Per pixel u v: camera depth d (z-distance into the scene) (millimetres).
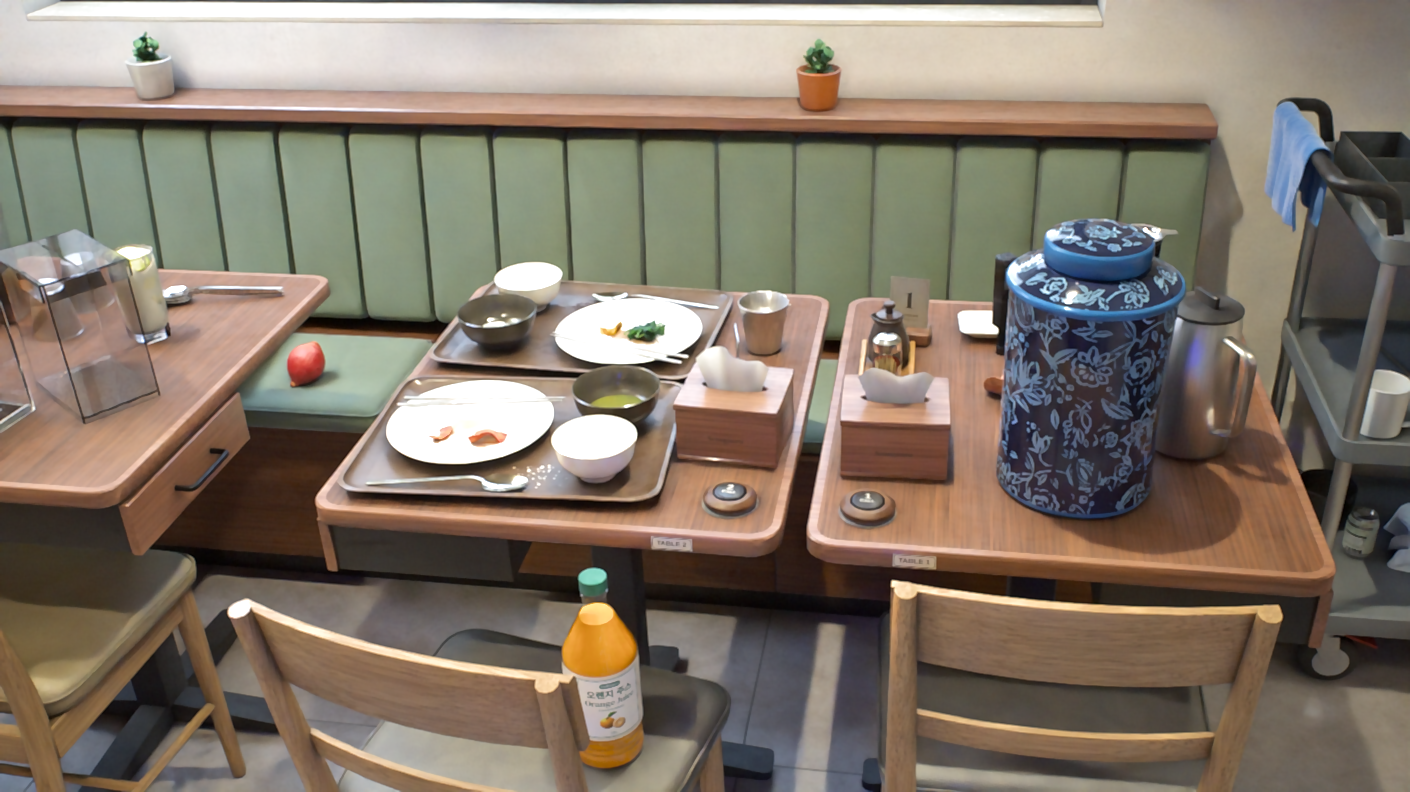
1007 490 1633
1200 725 1663
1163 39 2368
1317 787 2162
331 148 2626
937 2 2520
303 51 2658
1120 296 1457
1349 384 2318
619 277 2609
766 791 2196
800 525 2451
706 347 1981
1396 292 2517
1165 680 1384
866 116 2405
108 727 2386
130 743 2283
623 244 2586
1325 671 2364
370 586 2730
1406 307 2528
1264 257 2528
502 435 1780
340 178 2644
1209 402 1648
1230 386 1649
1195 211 2382
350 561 1730
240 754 2248
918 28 2432
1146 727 1658
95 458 1791
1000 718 1679
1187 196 2372
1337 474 2154
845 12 2493
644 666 1811
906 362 1940
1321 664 2358
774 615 2601
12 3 2715
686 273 2582
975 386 1884
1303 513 1581
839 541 1563
